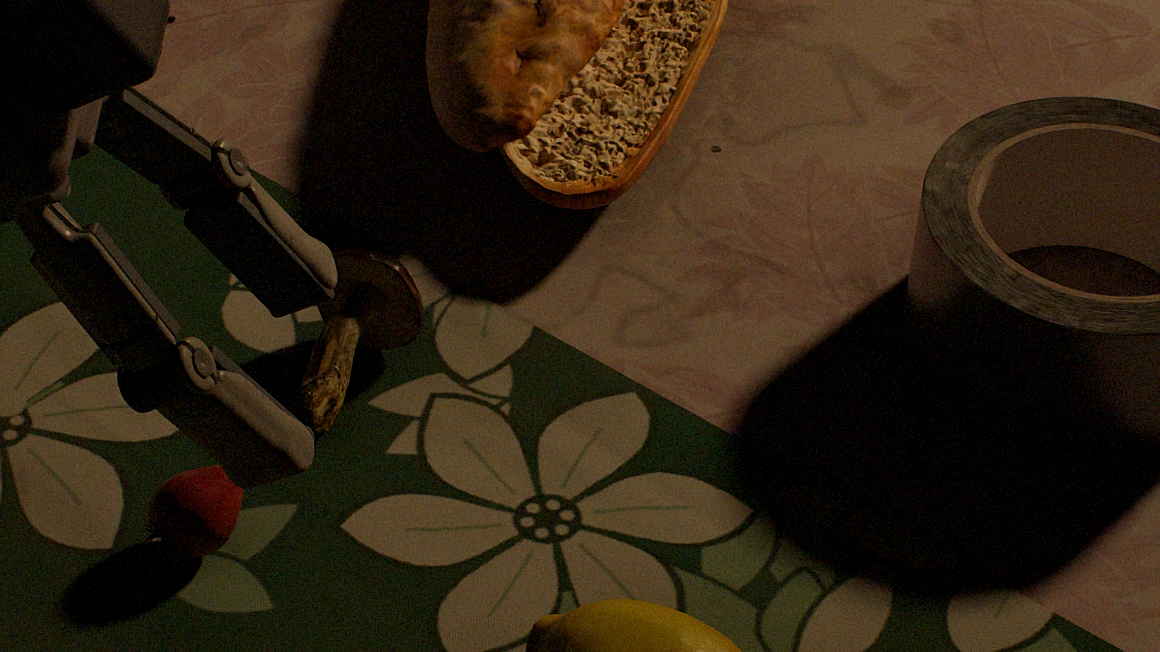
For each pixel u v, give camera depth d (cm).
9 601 72.7
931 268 77.7
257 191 56.9
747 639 72.5
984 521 76.1
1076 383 75.9
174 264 82.7
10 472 76.2
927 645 72.5
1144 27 93.3
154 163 55.6
